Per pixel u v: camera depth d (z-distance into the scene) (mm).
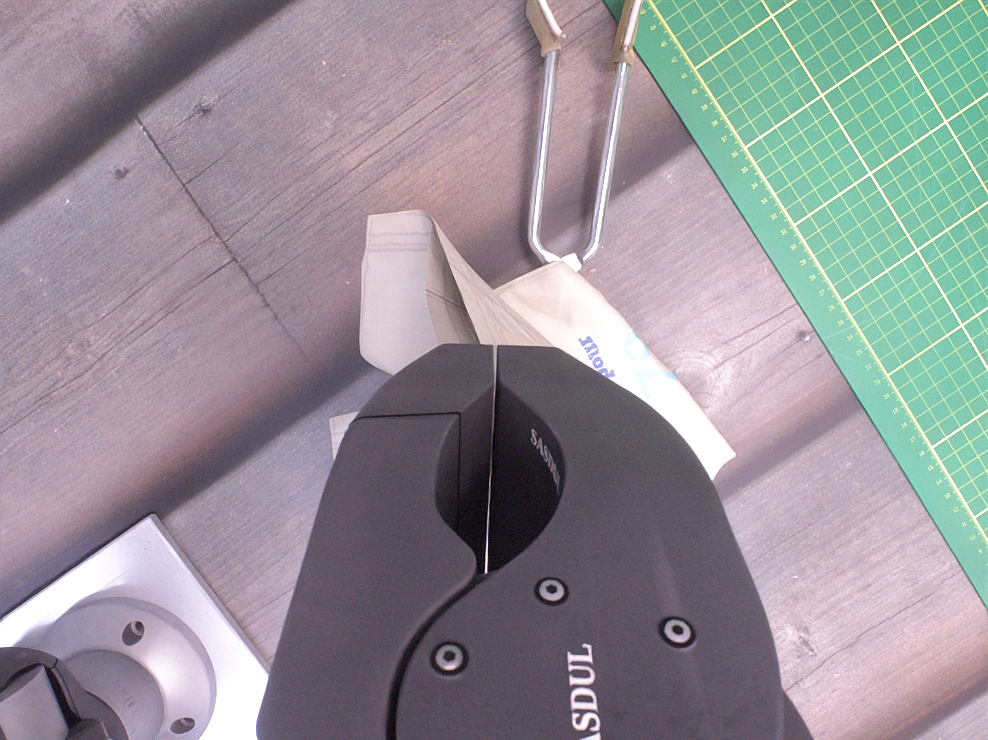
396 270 384
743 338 390
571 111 378
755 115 375
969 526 398
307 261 387
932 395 390
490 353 159
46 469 399
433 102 378
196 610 398
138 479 399
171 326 390
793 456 397
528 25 374
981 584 402
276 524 402
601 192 358
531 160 381
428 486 109
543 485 132
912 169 378
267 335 391
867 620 407
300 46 375
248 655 400
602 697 80
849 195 379
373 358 383
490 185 382
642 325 390
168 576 395
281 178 382
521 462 141
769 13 370
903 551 403
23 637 400
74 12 373
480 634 86
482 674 82
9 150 381
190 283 388
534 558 97
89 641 379
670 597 93
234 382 394
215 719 404
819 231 381
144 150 381
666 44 372
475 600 91
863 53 372
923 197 379
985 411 391
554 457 124
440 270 317
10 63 376
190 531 402
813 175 378
